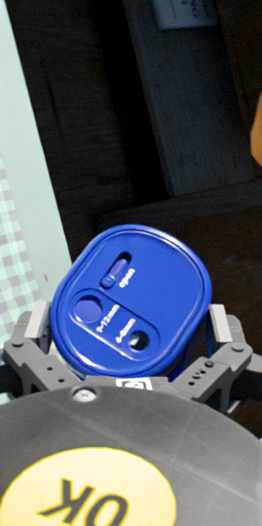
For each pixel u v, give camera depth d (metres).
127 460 0.091
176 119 1.391
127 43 1.620
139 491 0.085
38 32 1.408
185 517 0.081
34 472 0.089
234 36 1.989
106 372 0.276
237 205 1.200
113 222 1.434
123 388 0.108
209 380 0.225
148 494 0.085
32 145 0.389
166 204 1.316
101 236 0.299
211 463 0.091
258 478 0.088
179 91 1.408
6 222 0.368
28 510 0.082
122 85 1.591
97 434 0.097
